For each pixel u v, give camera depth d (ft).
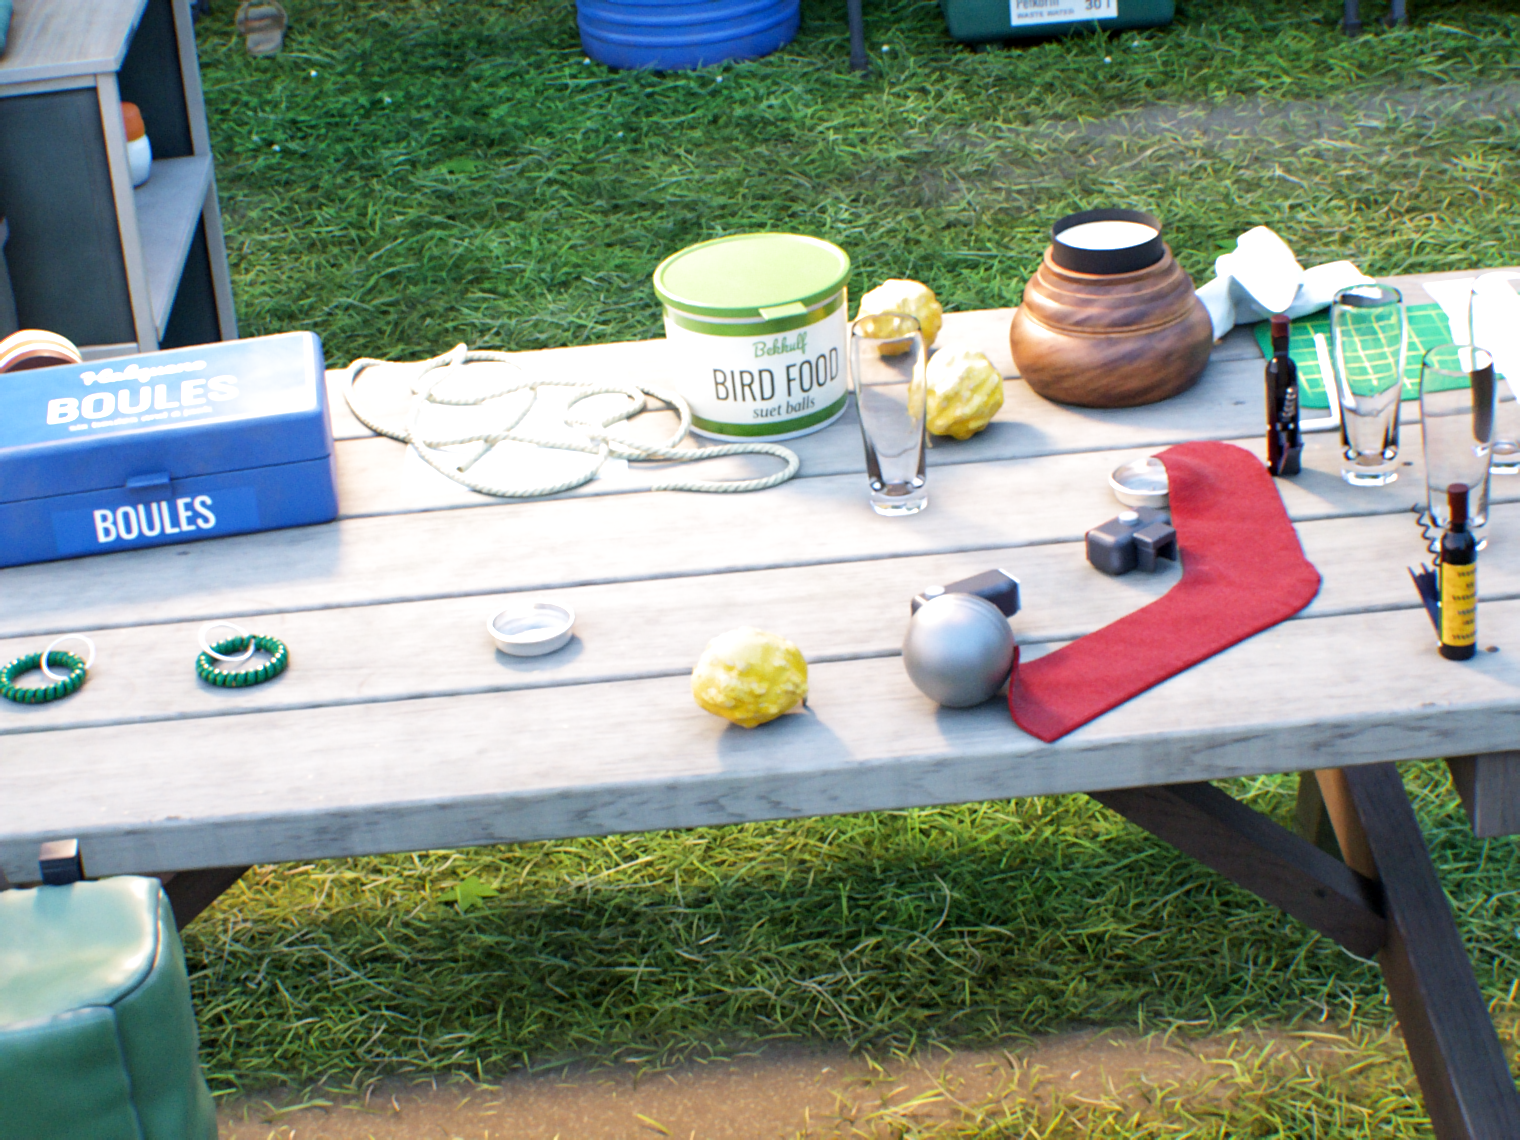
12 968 6.655
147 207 13.945
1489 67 18.180
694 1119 10.550
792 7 19.283
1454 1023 8.353
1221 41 18.799
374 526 8.673
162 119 14.408
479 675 7.942
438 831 7.505
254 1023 11.185
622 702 7.776
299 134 18.558
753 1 19.000
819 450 8.843
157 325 12.823
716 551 8.391
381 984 11.358
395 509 8.755
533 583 8.327
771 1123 10.498
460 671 7.967
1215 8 19.292
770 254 9.017
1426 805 11.667
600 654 7.982
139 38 14.251
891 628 7.974
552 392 9.301
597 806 7.489
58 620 8.366
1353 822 9.361
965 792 7.500
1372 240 16.121
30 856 7.505
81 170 12.507
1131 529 8.099
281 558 8.559
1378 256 16.039
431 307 16.433
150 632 8.270
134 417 8.630
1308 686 7.574
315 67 19.599
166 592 8.449
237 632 8.232
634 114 18.518
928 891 11.497
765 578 8.246
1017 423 8.886
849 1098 10.578
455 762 7.601
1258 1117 10.305
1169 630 7.830
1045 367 8.906
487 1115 10.654
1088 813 11.929
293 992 11.332
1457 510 7.470
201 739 7.786
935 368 8.766
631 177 17.604
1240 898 11.328
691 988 11.150
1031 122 17.962
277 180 18.178
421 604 8.279
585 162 17.905
